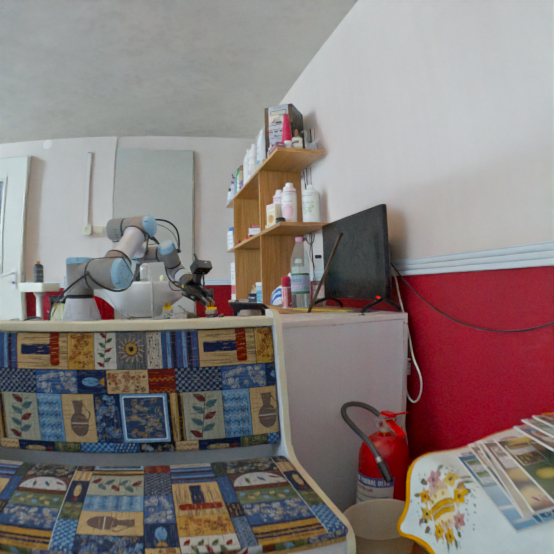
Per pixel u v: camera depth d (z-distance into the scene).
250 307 1.340
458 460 0.601
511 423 0.870
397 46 1.321
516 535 0.362
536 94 0.757
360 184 1.704
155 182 3.218
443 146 1.151
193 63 2.142
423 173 1.267
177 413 0.984
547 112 0.735
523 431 0.546
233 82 2.430
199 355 1.036
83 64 1.957
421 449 1.256
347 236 1.587
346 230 1.594
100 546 0.522
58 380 0.918
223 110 2.875
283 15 1.702
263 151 2.390
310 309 1.547
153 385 0.985
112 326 0.988
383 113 1.479
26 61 1.764
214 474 0.867
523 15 0.722
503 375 0.922
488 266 0.980
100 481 0.774
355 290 1.530
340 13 1.673
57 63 1.878
